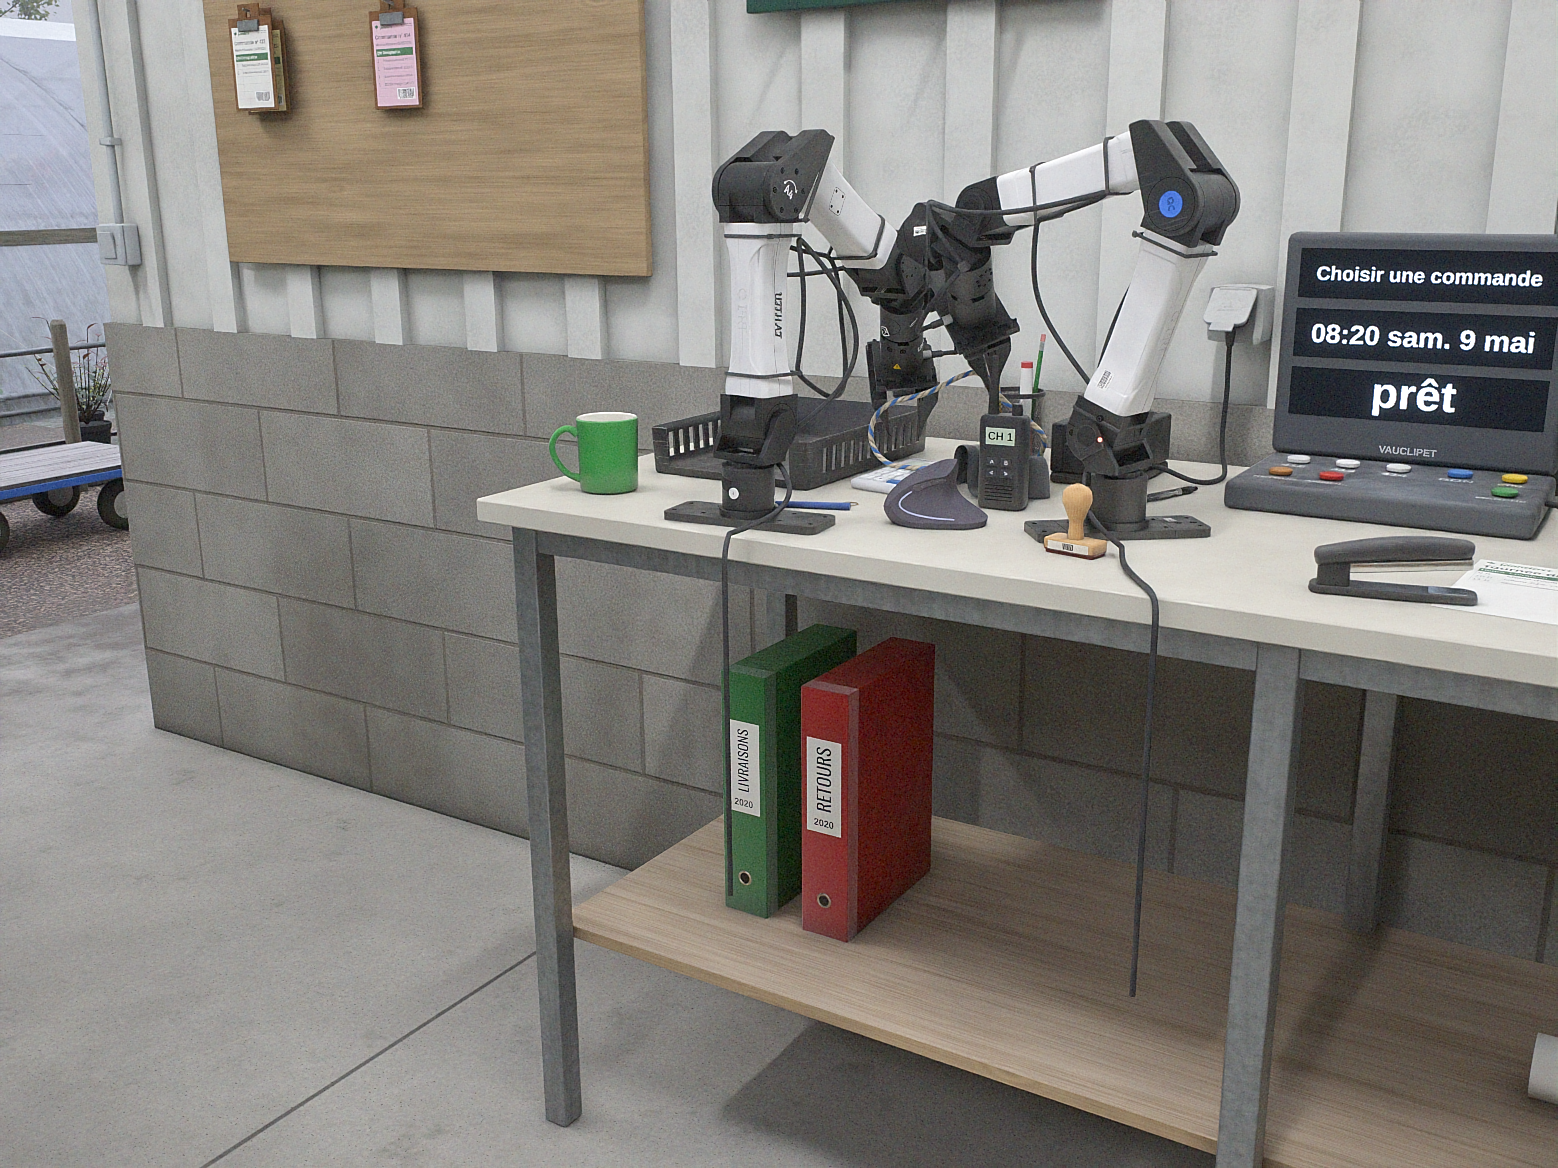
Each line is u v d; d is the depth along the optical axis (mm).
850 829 1972
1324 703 2072
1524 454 1782
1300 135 1921
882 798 2043
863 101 2268
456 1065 2255
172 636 3531
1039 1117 2119
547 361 2701
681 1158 2037
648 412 2602
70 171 9401
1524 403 1769
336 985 2482
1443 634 1291
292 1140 2082
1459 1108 1644
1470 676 1307
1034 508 1792
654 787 2798
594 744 2857
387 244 2824
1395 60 1861
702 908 2109
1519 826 1969
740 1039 2317
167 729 3631
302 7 2803
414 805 3190
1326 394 1889
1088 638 1497
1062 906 2105
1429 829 2034
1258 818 1438
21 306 8571
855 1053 2277
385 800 3221
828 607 2489
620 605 2740
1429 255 1788
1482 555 1555
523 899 2773
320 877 2867
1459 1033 1787
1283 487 1741
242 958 2571
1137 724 2233
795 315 2420
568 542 1851
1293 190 1941
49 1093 2194
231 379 3196
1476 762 1980
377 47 2702
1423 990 1882
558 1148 2060
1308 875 2142
